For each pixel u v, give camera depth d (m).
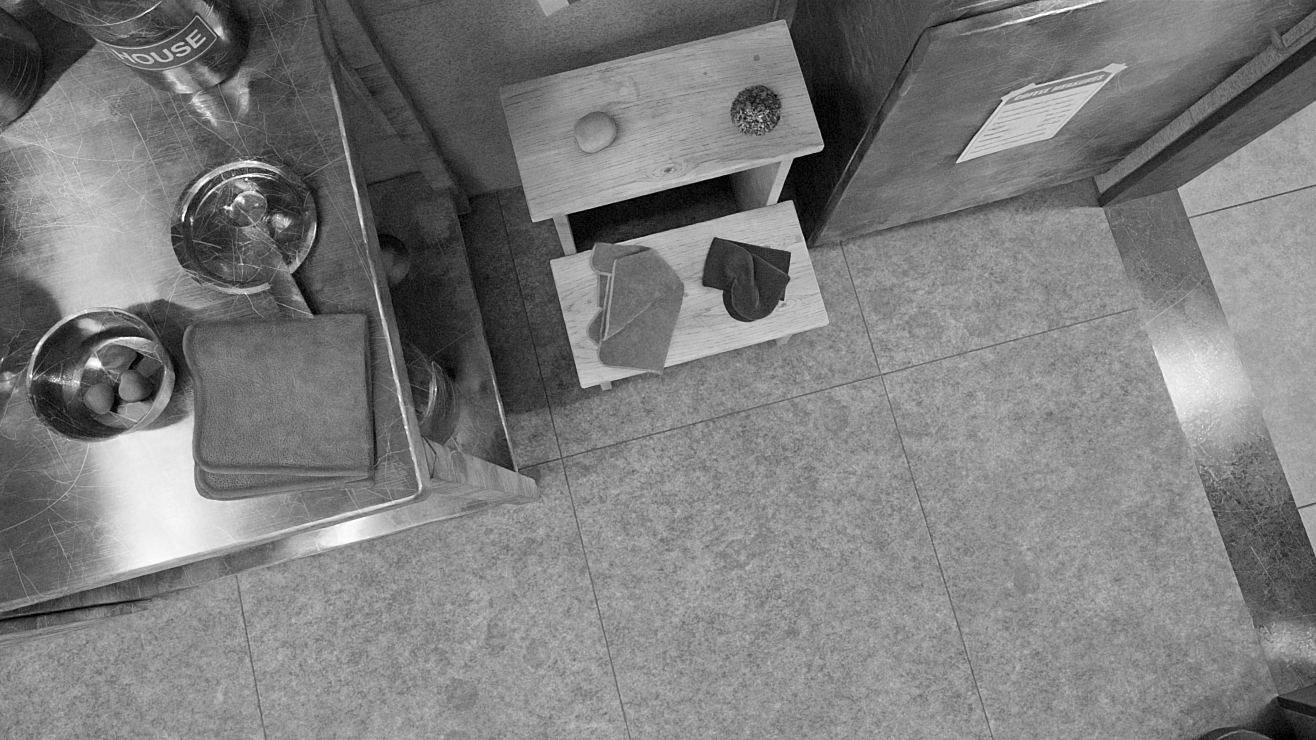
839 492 1.616
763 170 1.399
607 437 1.630
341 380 0.754
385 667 1.561
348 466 0.752
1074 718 1.553
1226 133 1.413
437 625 1.573
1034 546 1.602
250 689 1.554
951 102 1.086
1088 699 1.559
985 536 1.605
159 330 0.783
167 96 0.819
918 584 1.590
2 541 0.752
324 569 1.588
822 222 1.484
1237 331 1.670
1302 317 1.675
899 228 1.700
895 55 1.004
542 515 1.606
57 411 0.745
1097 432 1.637
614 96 1.207
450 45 1.203
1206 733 1.551
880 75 1.064
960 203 1.555
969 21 0.917
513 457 1.455
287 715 1.547
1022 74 1.058
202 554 0.752
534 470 1.620
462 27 1.171
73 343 0.760
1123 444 1.633
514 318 1.666
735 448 1.628
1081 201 1.711
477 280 1.678
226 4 0.780
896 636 1.575
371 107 1.304
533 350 1.656
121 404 0.770
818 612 1.581
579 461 1.623
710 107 1.205
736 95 1.208
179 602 1.578
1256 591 1.591
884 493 1.616
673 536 1.601
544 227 1.696
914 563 1.596
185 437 0.767
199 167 0.808
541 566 1.591
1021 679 1.564
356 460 0.753
